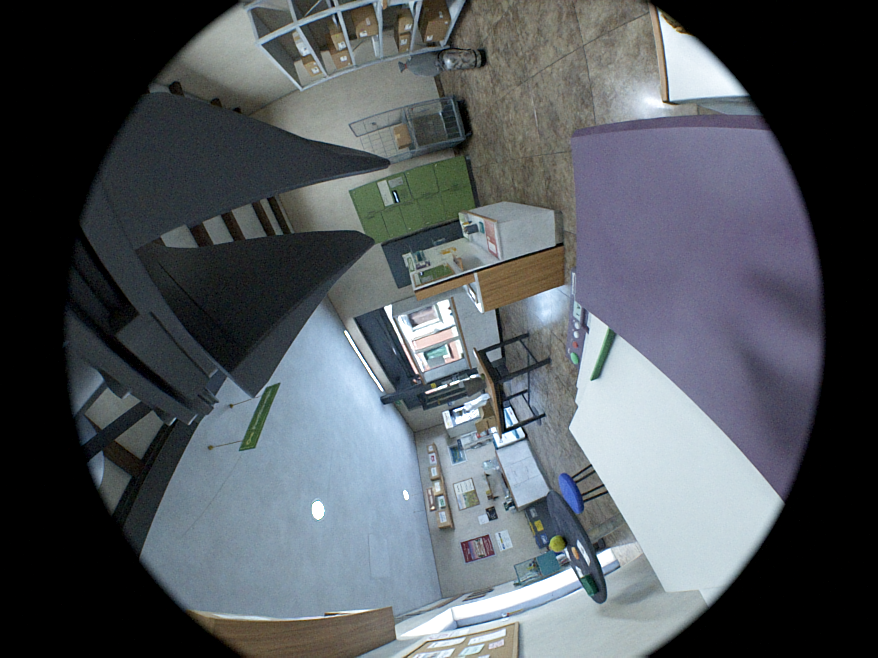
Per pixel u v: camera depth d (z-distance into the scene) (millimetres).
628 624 338
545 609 893
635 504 232
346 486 2559
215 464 1088
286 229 2989
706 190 79
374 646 733
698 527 129
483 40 1311
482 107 1995
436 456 5937
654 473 204
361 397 4207
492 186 2712
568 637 441
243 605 671
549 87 1081
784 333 55
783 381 56
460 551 4044
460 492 5198
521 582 2304
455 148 3232
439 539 4357
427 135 3049
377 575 2107
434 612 1801
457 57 1408
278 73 1657
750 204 57
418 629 1218
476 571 3617
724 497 110
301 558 1343
